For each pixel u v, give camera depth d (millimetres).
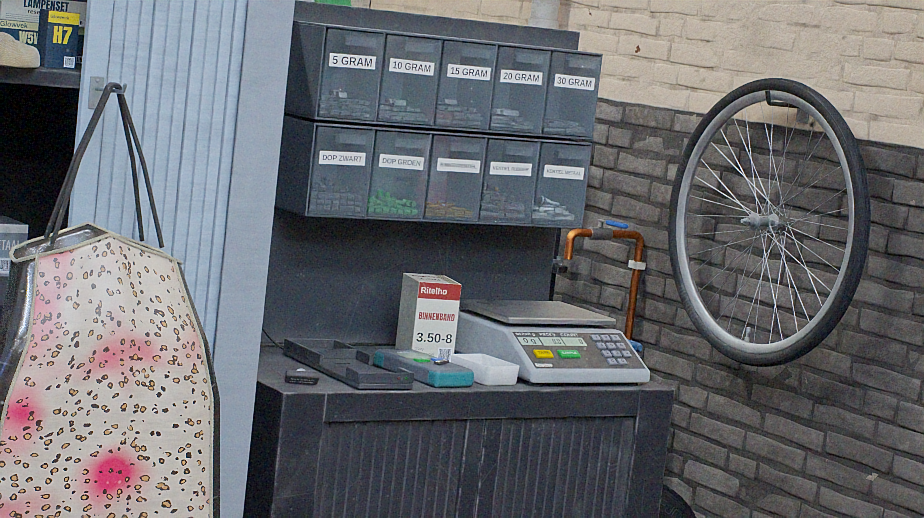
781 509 4814
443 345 3556
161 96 2977
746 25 4969
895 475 4500
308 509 3218
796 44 4814
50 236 2893
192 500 2916
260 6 3026
